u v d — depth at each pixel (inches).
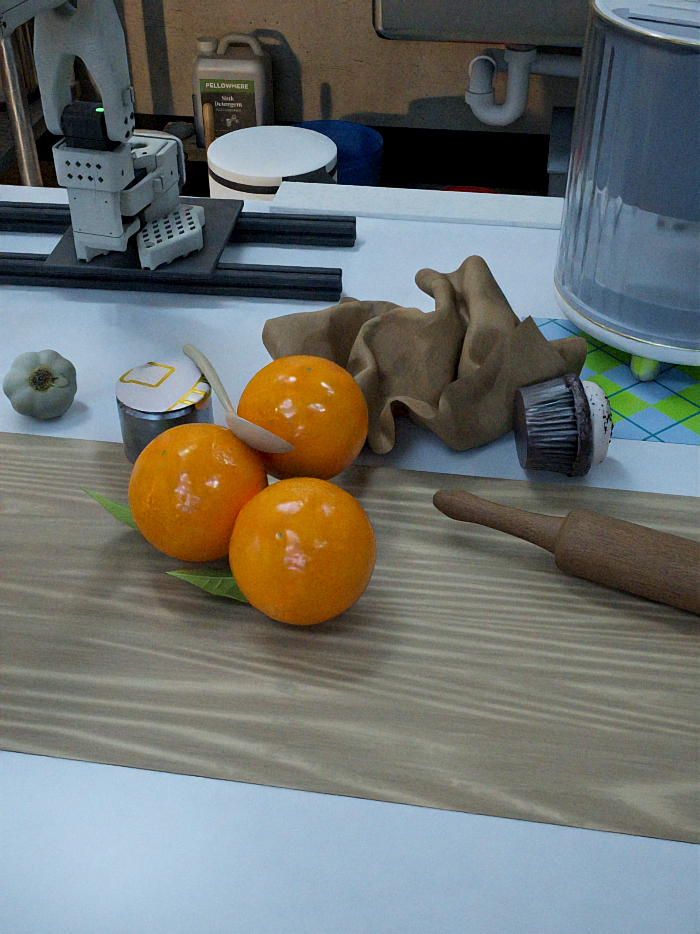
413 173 126.95
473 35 93.55
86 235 35.18
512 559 27.02
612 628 25.22
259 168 88.88
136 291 37.47
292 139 93.07
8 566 27.06
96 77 32.24
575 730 23.02
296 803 21.79
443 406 28.67
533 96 119.97
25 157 104.34
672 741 22.78
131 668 24.48
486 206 41.69
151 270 36.37
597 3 29.88
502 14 92.08
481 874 20.55
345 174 108.42
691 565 24.73
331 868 20.69
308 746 22.79
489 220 40.88
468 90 105.56
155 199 37.29
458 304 33.07
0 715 23.52
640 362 32.27
